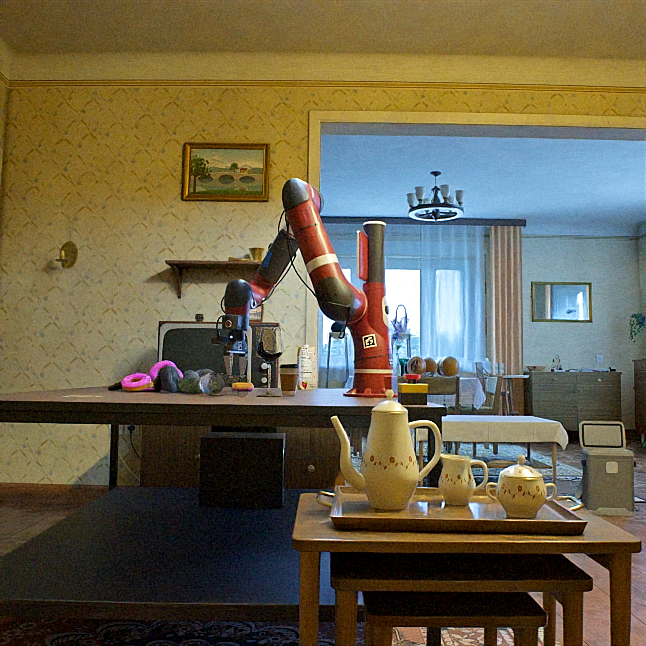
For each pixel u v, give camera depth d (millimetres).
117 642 1796
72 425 3729
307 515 1190
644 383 7182
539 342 8023
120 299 3792
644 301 7948
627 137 4013
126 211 3837
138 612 1522
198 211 3835
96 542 2049
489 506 1248
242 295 2170
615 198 6916
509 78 3899
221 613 1527
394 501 1210
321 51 3832
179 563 1846
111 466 3023
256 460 2650
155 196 3844
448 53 3828
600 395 7516
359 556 1183
